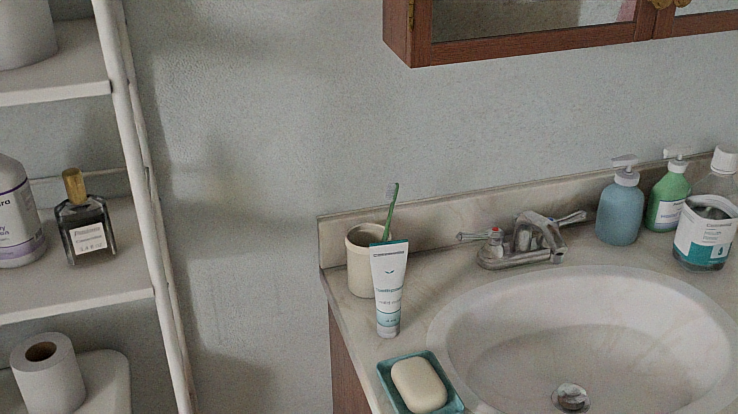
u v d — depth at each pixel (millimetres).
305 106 1094
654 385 1164
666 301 1190
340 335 1223
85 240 906
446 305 1150
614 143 1302
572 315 1234
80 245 907
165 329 931
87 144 1029
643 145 1324
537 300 1210
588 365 1218
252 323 1277
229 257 1193
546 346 1229
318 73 1073
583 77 1210
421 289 1185
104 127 1023
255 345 1305
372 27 1060
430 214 1239
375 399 983
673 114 1307
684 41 1231
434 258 1259
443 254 1269
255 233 1184
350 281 1166
